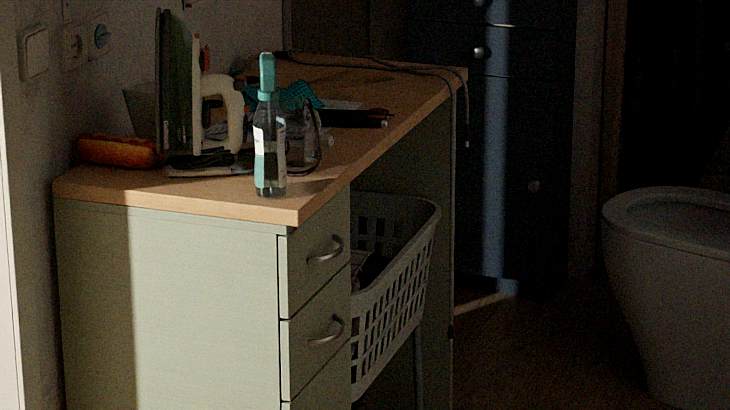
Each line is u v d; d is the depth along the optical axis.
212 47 3.566
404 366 3.900
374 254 3.702
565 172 4.748
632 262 4.091
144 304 2.995
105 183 2.966
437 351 3.860
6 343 2.964
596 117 4.824
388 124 3.275
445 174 3.720
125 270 2.987
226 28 3.619
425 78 3.570
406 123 3.305
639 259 4.074
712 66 6.702
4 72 2.810
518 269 4.729
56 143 3.015
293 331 2.936
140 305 2.999
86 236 2.992
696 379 4.094
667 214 4.319
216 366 2.985
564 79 4.617
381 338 3.437
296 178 2.986
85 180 2.981
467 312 4.697
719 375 4.049
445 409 3.899
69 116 3.047
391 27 4.721
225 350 2.969
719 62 6.282
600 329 4.589
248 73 3.611
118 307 3.015
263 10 3.789
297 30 4.353
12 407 3.003
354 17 4.655
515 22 4.514
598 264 5.018
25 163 2.926
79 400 3.106
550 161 4.601
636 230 4.064
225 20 3.610
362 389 3.382
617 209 4.193
